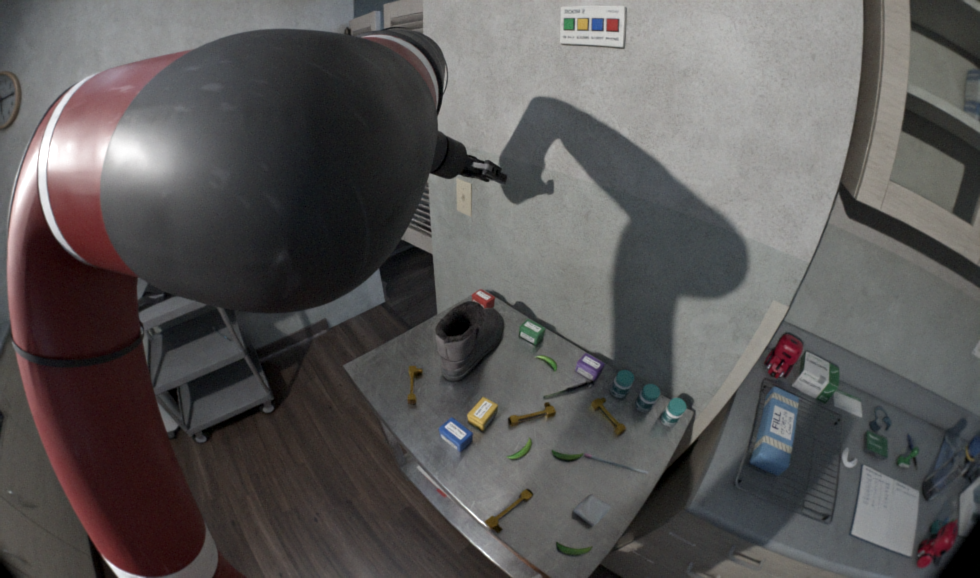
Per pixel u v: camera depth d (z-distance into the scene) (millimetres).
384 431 944
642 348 744
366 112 88
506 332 937
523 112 809
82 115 61
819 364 541
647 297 701
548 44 690
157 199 62
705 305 594
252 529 807
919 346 300
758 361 684
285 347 1824
